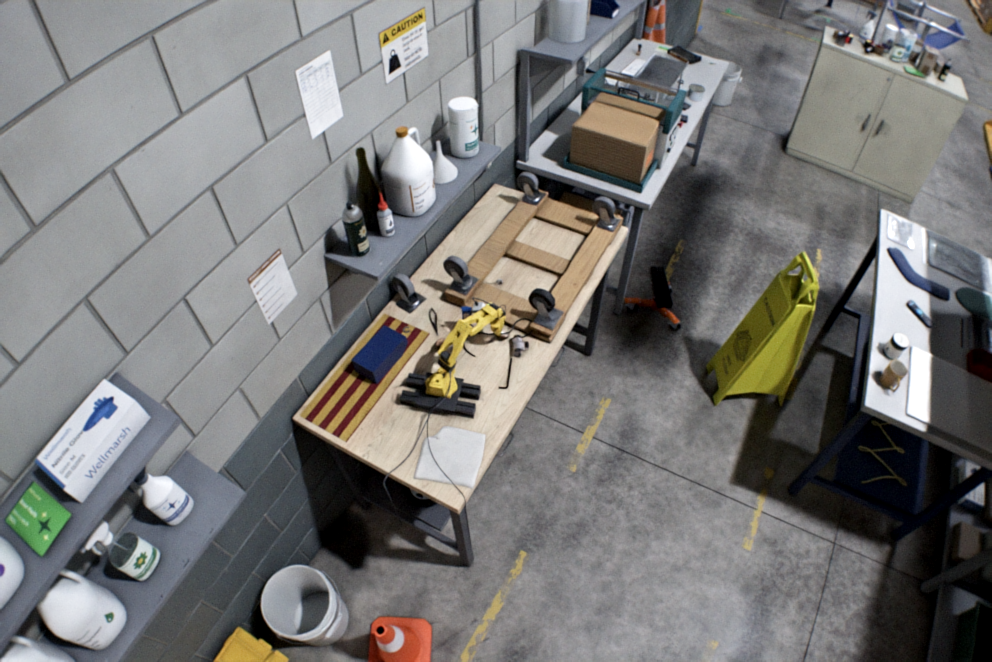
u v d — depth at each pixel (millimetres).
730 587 2436
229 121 1242
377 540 2620
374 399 2020
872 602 2329
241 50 1173
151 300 1246
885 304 2261
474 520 2677
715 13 6487
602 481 2781
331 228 1786
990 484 2376
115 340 1194
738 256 3711
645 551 2562
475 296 2267
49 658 1055
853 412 2714
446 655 2304
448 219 2488
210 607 1921
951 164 4565
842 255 3732
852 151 4128
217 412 1622
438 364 1950
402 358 2124
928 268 2403
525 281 2346
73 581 1122
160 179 1137
